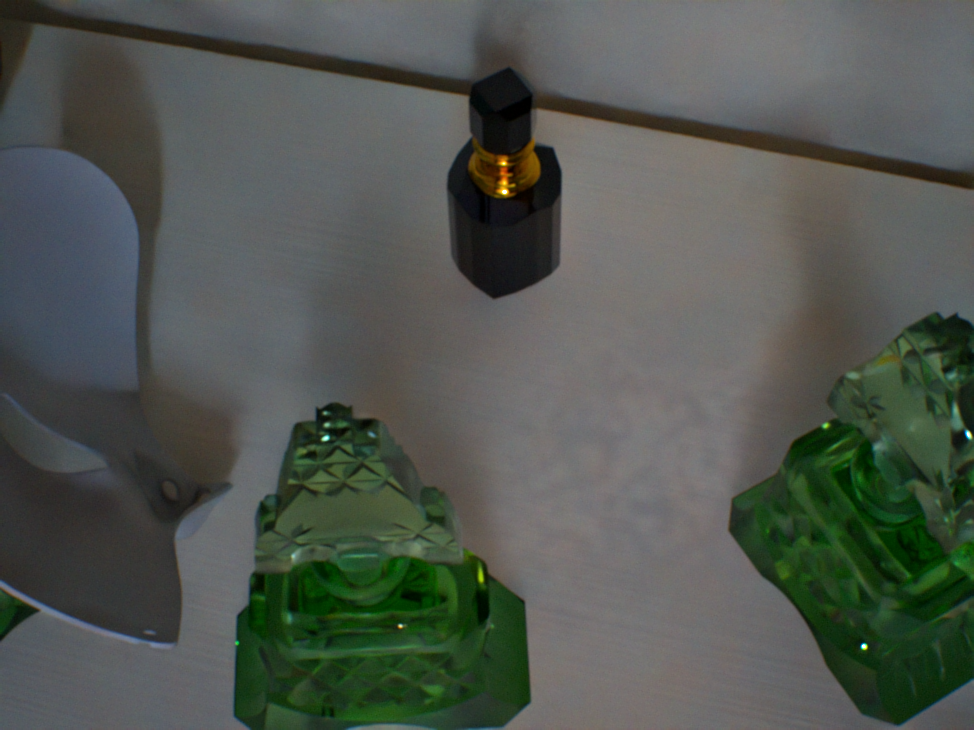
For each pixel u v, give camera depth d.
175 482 0.531
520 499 0.537
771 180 0.608
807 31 0.591
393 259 0.591
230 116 0.630
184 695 0.501
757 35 0.599
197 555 0.527
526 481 0.540
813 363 0.563
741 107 0.633
